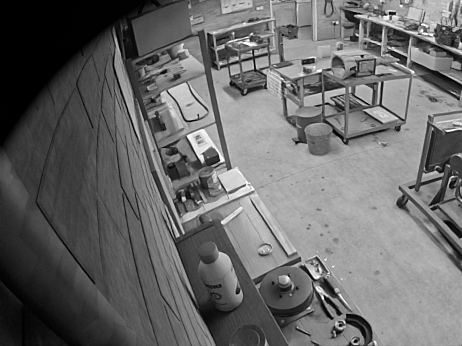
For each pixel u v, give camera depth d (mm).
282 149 3429
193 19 3707
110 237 204
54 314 70
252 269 1688
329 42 5369
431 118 2178
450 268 2771
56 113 123
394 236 2894
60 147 127
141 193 487
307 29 6010
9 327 61
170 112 1797
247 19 4277
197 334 495
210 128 3707
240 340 664
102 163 240
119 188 303
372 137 3551
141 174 593
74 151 155
